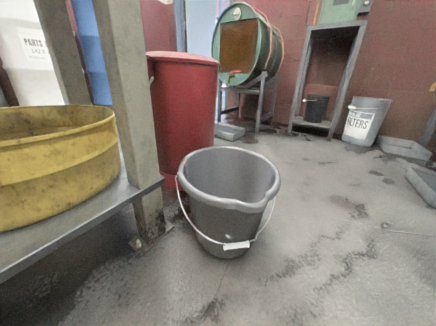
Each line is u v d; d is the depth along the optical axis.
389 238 0.643
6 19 1.201
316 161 1.238
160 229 0.582
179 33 2.939
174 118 0.708
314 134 1.877
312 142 1.624
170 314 0.408
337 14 1.416
